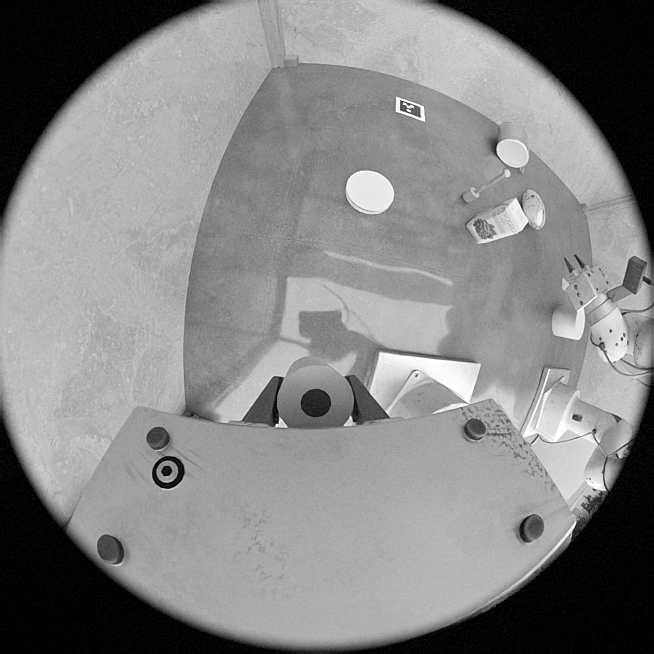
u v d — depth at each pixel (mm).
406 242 269
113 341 137
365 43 147
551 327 286
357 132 249
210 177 244
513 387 296
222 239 265
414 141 250
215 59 97
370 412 73
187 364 282
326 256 270
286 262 270
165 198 171
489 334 284
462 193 260
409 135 249
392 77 228
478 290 276
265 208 262
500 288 276
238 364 283
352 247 269
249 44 116
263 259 269
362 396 83
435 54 126
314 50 181
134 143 90
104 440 105
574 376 305
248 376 285
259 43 130
